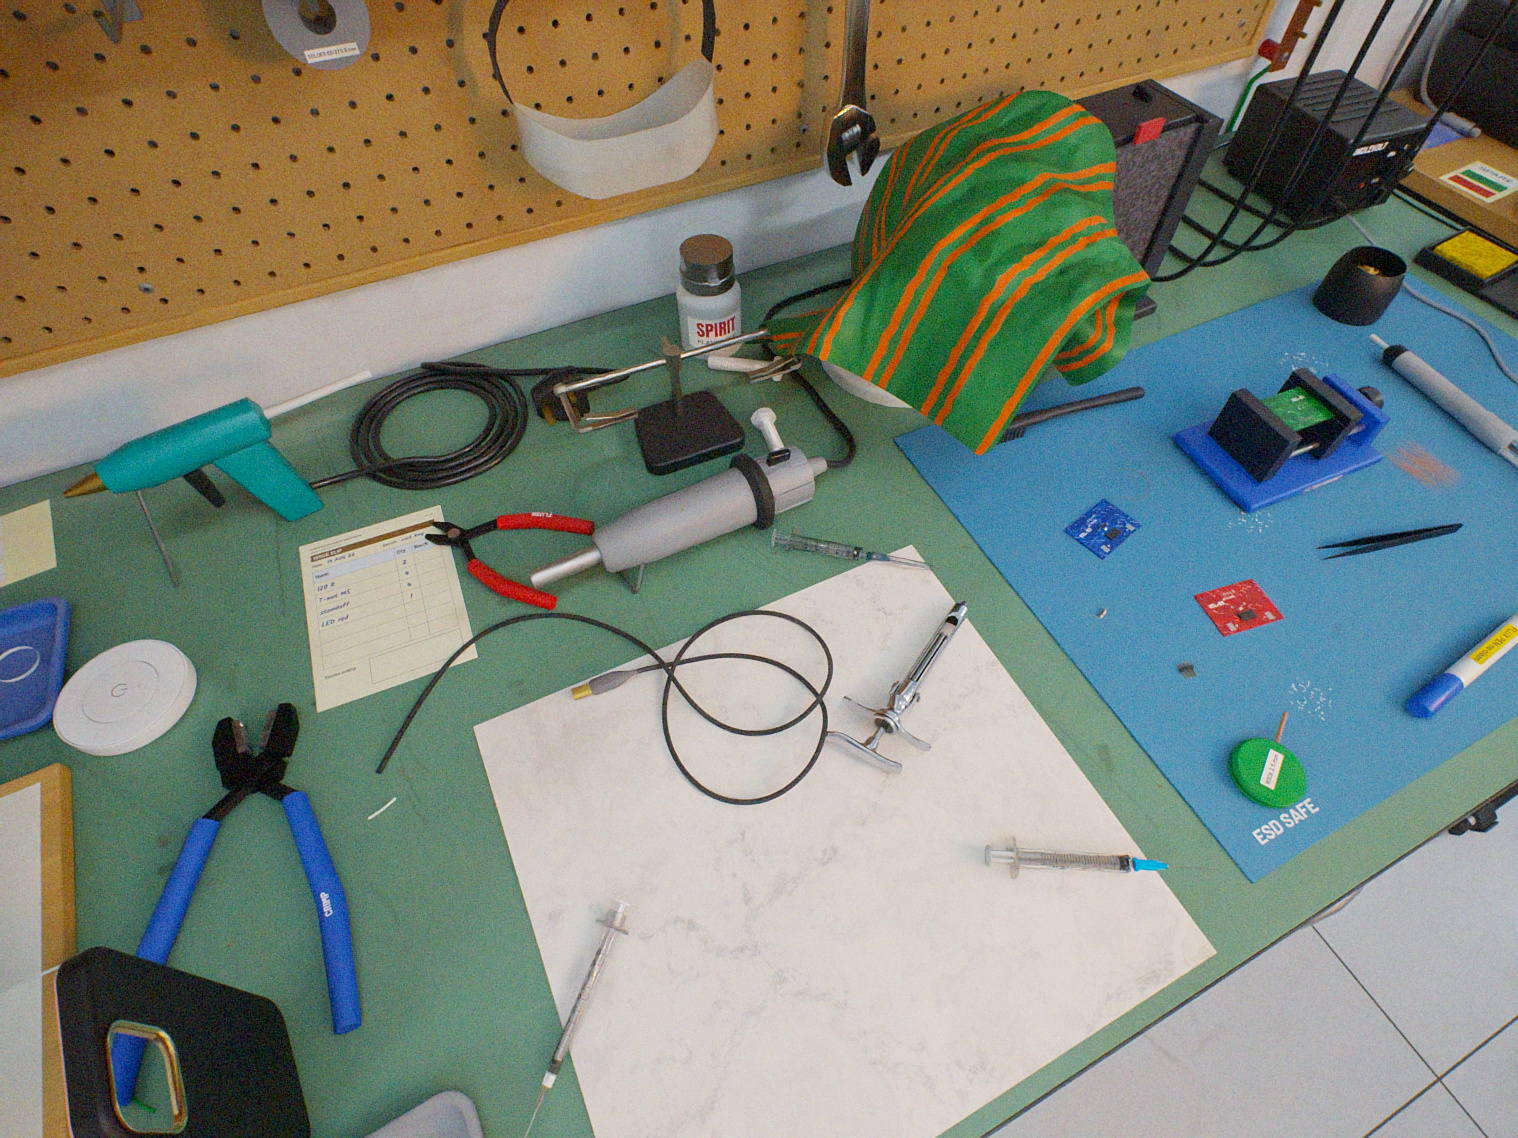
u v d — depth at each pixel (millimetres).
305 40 472
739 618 564
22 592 575
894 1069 407
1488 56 970
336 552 596
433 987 428
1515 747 513
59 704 507
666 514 558
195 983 356
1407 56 633
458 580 582
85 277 557
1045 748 509
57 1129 381
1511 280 797
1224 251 834
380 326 693
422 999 425
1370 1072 1061
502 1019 420
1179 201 688
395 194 608
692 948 439
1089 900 455
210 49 499
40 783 480
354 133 567
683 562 594
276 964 434
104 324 583
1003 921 448
